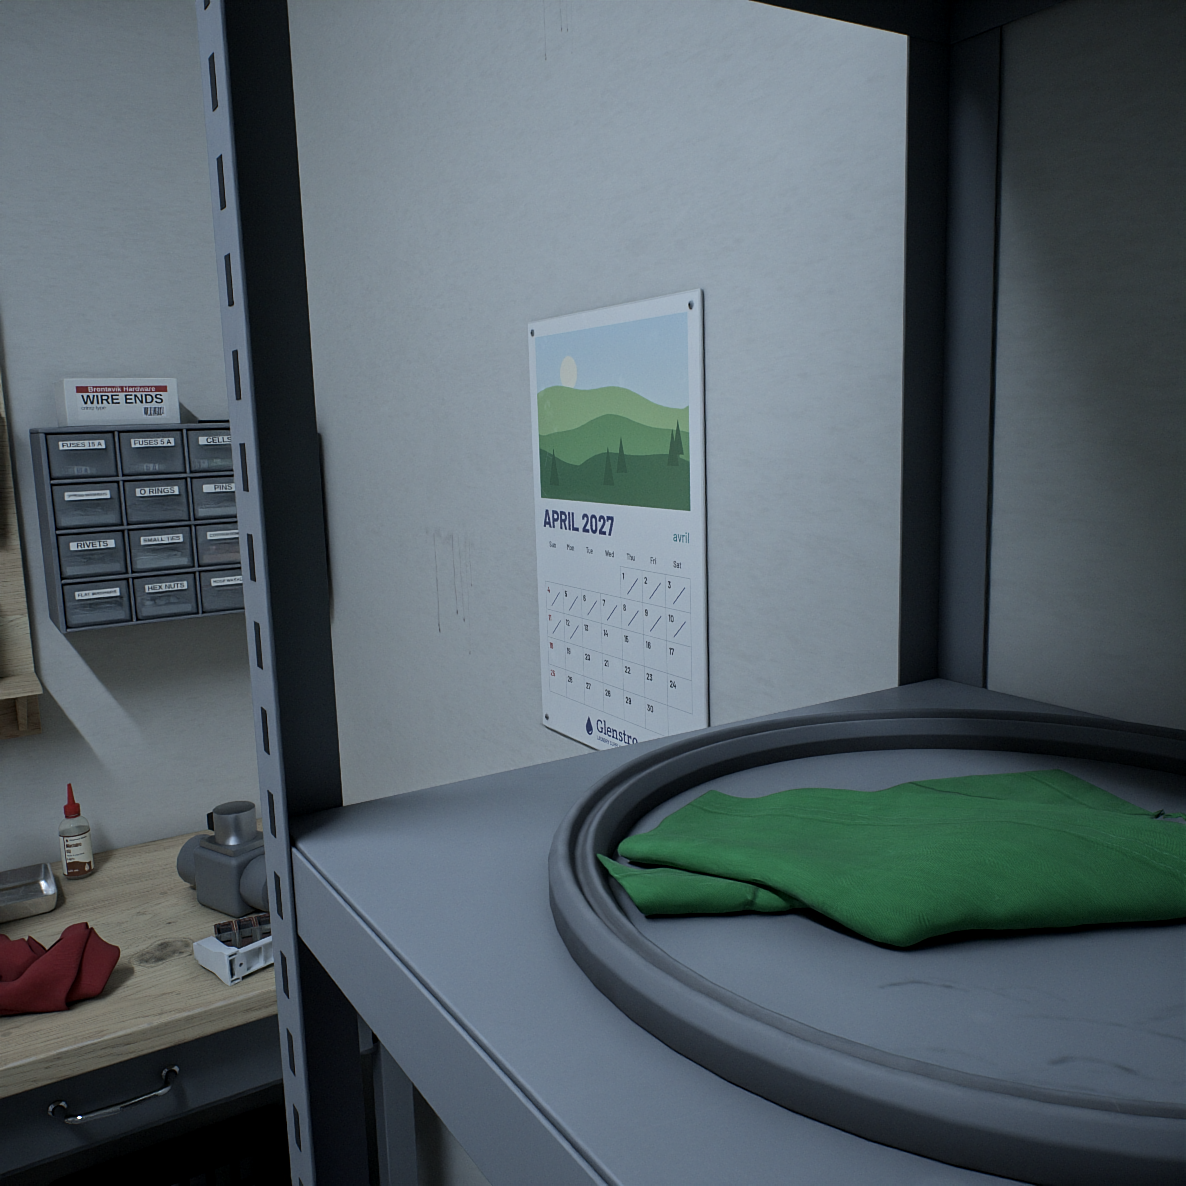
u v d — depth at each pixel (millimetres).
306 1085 481
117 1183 1725
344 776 1879
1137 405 588
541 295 1123
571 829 427
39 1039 1249
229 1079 1391
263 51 455
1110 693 621
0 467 1650
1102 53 584
